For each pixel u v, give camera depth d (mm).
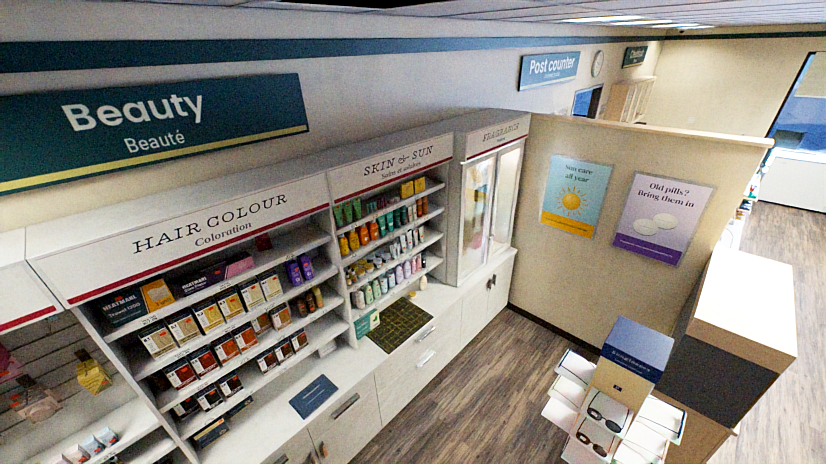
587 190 2626
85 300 1056
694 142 2062
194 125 1329
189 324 1409
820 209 5581
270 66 1488
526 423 2648
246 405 1908
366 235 2007
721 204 2090
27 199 1087
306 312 1870
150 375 1431
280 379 2071
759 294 1825
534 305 3502
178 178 1376
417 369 2634
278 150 1645
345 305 2058
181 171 1375
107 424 1424
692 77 6523
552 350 3265
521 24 2809
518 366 3114
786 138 7290
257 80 1441
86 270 1032
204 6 1233
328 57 1670
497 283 3276
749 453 2420
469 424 2651
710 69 6305
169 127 1273
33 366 1211
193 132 1335
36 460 1304
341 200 1672
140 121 1205
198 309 1413
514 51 2870
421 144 1968
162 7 1167
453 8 1615
